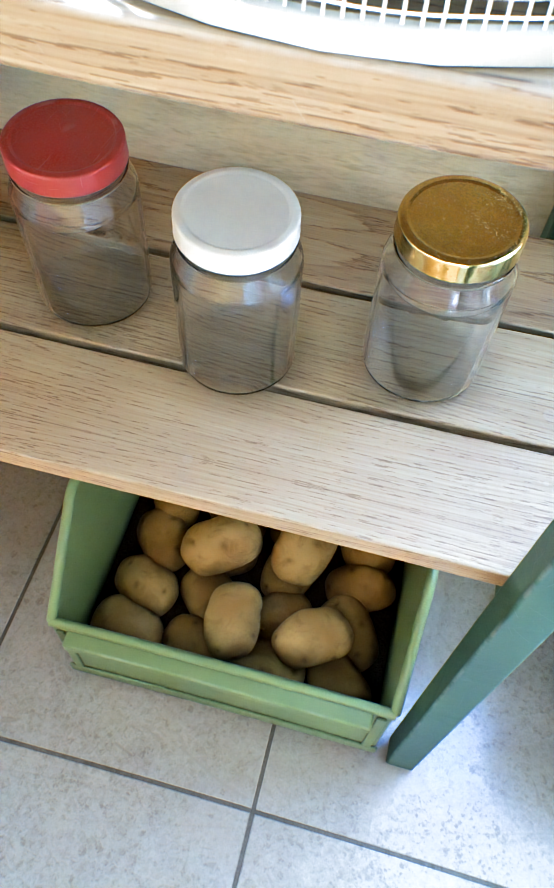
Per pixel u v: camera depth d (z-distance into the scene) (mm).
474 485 527
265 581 913
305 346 585
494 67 194
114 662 780
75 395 557
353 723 747
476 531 509
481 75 193
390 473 530
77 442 537
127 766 864
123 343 582
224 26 199
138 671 861
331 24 190
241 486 522
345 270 626
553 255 638
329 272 624
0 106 746
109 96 704
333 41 193
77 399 555
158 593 888
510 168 660
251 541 875
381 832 837
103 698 900
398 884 814
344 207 662
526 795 860
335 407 558
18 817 837
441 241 458
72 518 764
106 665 875
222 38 200
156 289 610
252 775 862
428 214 469
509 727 895
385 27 189
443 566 506
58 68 220
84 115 507
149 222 647
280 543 880
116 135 497
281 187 477
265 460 533
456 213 470
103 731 882
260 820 840
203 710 896
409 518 513
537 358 584
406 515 514
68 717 889
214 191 475
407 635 754
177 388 562
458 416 556
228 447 538
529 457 539
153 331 589
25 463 539
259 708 859
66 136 496
